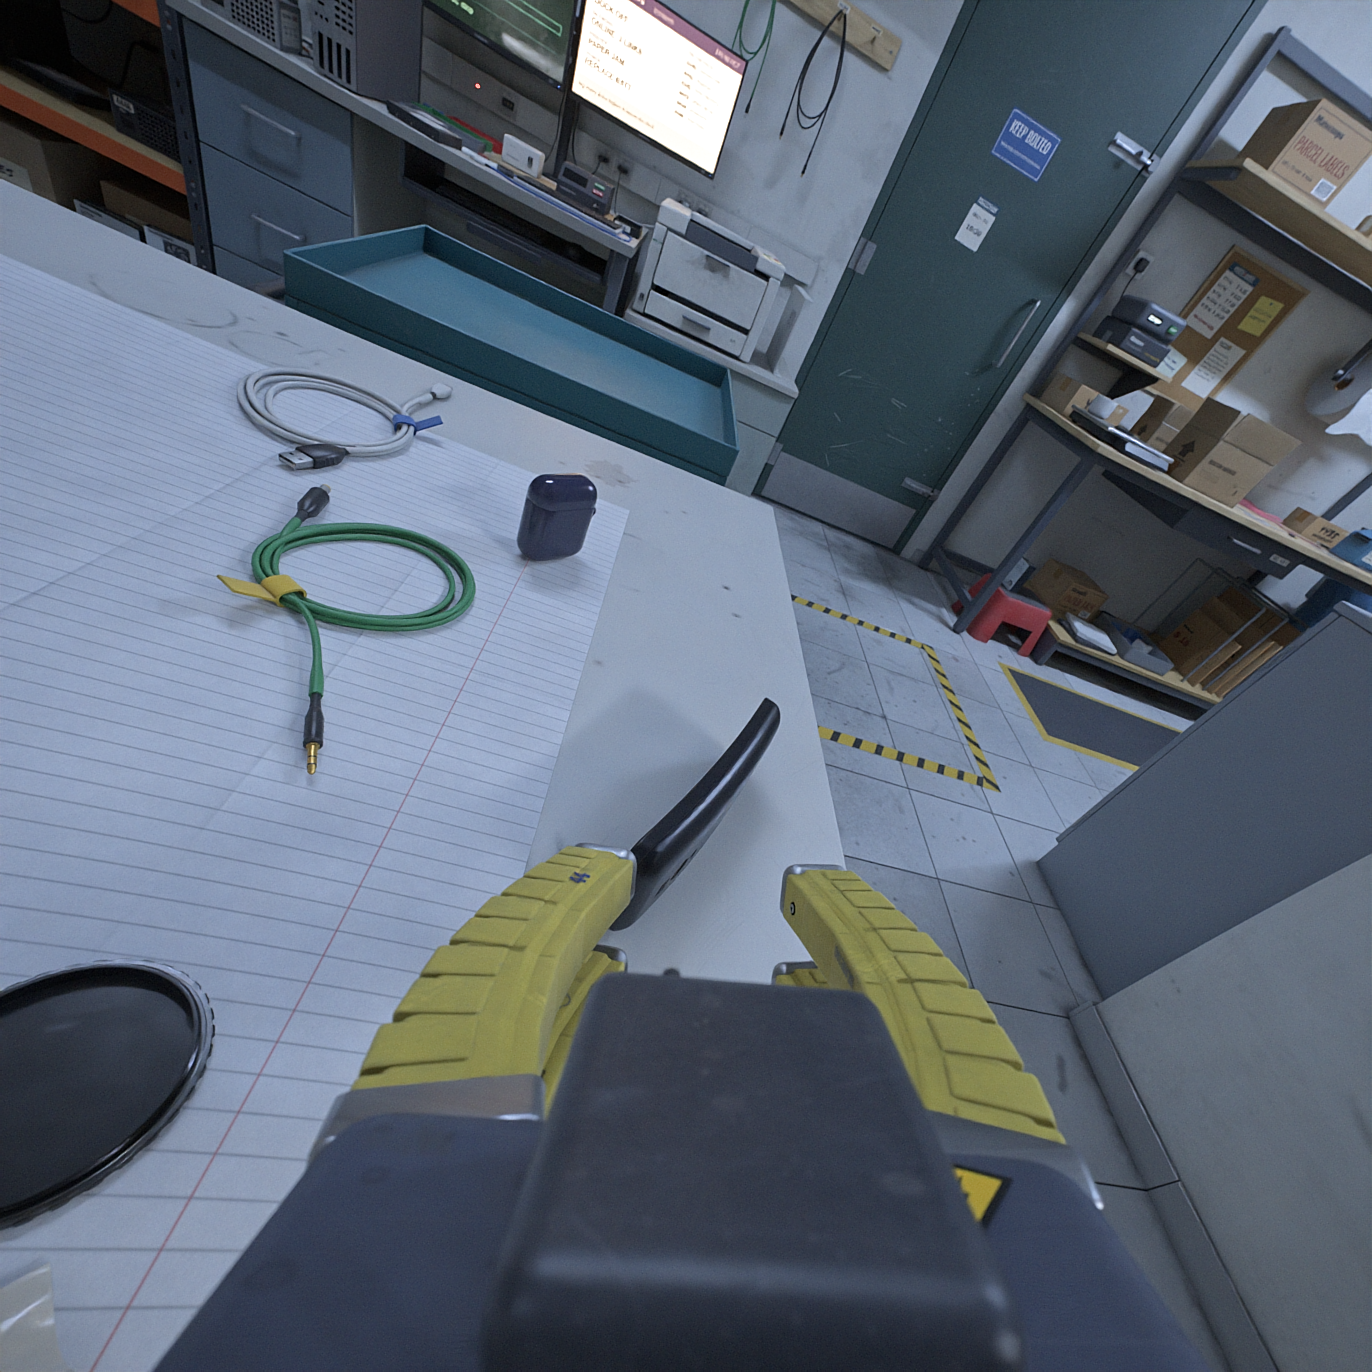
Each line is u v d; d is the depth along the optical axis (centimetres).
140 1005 17.3
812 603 242.7
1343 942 103.5
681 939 25.4
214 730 23.8
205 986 18.2
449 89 212.0
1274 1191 103.6
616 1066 5.3
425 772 26.1
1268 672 137.4
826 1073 5.5
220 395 40.0
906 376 270.9
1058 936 160.1
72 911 18.3
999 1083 9.5
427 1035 9.2
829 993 6.8
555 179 217.9
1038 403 263.9
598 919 15.3
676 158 209.7
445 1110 7.7
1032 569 275.7
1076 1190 7.3
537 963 11.8
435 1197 6.3
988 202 234.1
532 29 191.4
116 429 33.8
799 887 17.1
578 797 28.5
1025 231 240.0
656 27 191.6
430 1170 6.6
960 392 275.6
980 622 282.1
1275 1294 101.0
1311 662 130.3
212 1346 5.1
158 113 177.1
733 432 76.2
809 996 6.7
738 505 62.3
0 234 43.1
